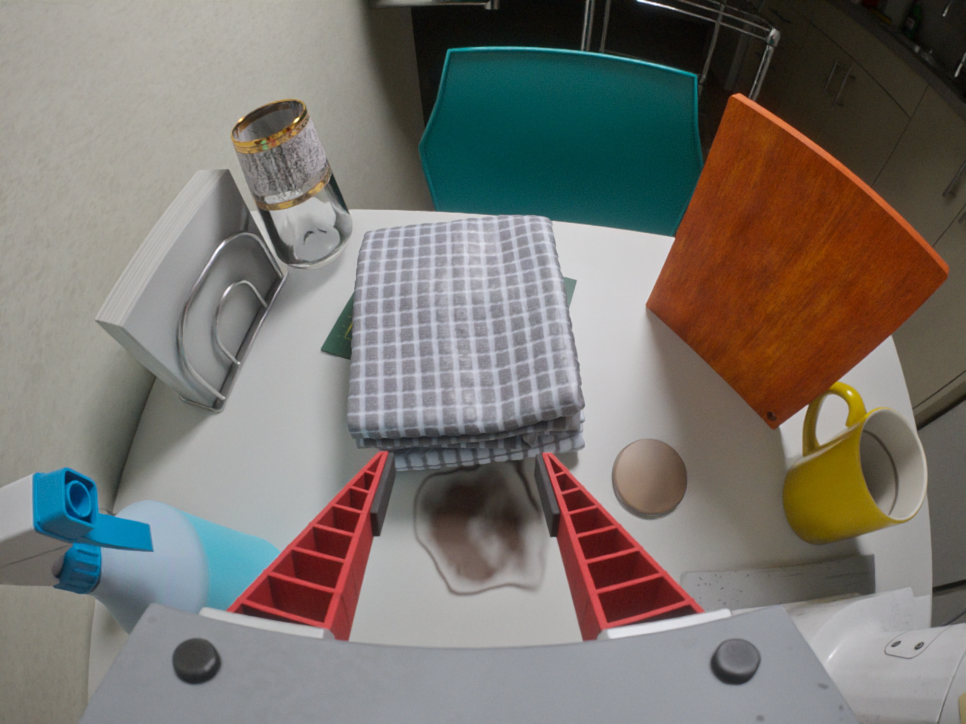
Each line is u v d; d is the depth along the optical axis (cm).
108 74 20.6
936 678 7.6
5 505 7.3
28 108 14.4
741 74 182.0
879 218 15.6
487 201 68.8
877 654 12.5
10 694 11.0
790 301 23.8
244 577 19.7
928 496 74.2
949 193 61.3
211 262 28.2
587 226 41.4
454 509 29.1
